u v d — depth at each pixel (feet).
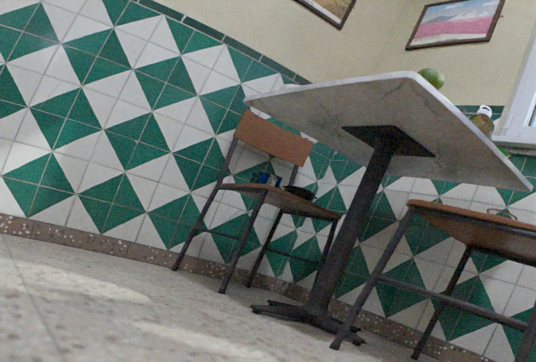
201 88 5.160
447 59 5.435
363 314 6.147
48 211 4.834
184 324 2.740
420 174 5.095
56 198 4.818
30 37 3.589
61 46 3.861
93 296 2.709
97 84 4.378
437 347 5.279
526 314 4.525
